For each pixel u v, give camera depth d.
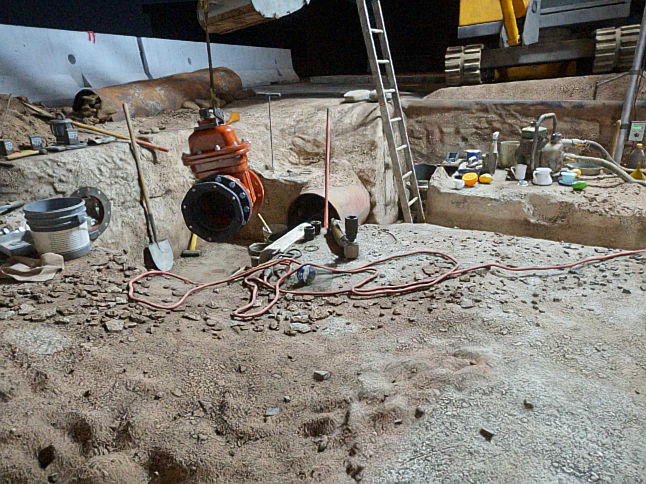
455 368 1.148
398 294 1.582
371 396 1.068
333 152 4.889
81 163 3.522
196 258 4.479
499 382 1.057
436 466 0.849
